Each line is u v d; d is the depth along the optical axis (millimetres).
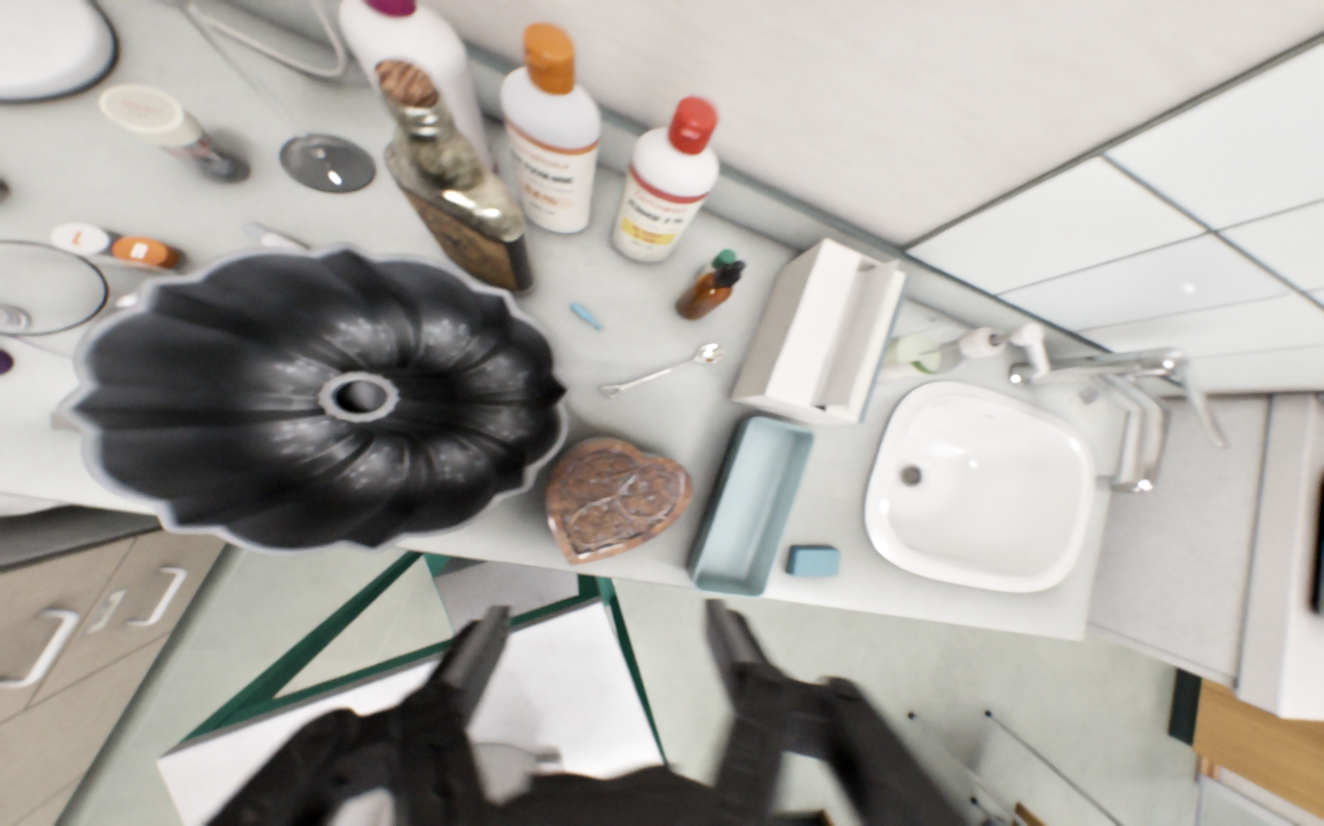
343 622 480
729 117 295
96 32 259
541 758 353
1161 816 1737
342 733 77
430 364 305
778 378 328
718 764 69
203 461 231
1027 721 1529
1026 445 591
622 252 367
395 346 302
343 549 912
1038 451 585
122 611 626
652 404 371
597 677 376
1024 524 579
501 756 338
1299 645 429
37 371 251
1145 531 557
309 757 72
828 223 371
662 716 1108
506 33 271
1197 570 501
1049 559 529
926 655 1402
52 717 593
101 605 586
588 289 360
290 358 276
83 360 186
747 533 389
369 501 279
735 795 63
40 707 567
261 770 69
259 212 290
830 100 263
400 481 294
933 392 472
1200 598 490
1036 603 509
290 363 279
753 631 122
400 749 74
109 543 558
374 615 921
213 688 829
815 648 1268
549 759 354
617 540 305
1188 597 499
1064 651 1617
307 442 284
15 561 470
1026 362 532
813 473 420
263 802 63
